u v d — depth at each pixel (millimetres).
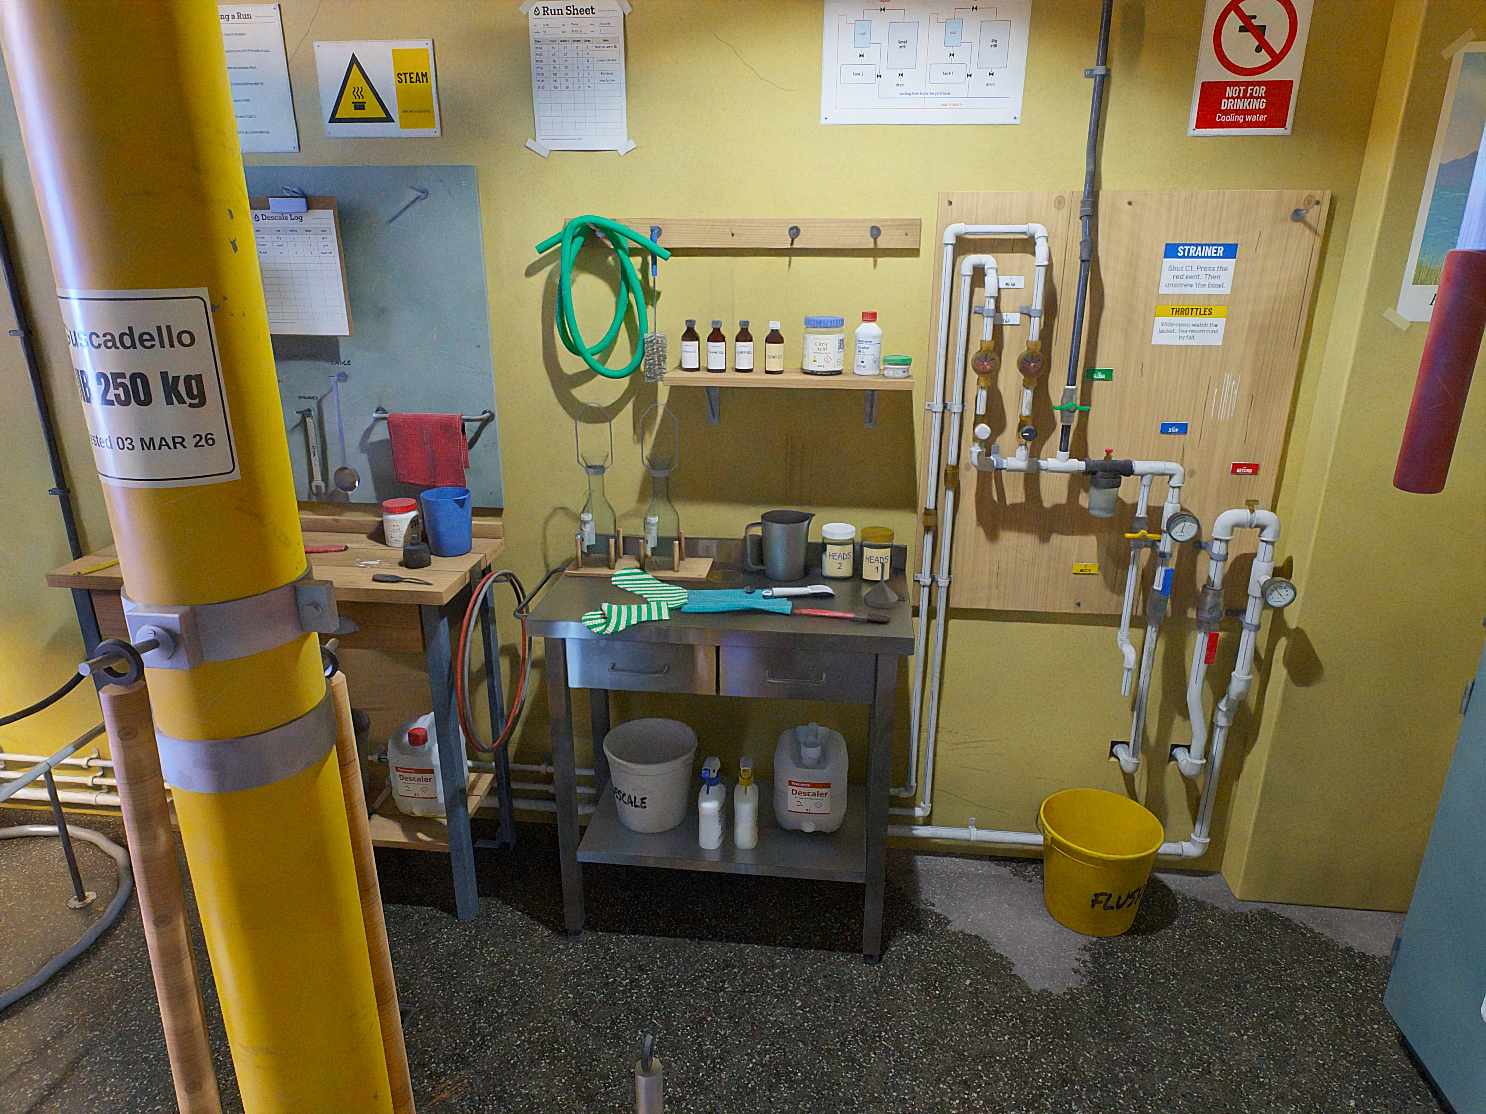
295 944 728
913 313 2195
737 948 2305
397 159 2217
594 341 2303
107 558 2272
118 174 541
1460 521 2088
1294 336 2099
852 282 2188
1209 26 1940
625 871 2578
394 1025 948
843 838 2290
